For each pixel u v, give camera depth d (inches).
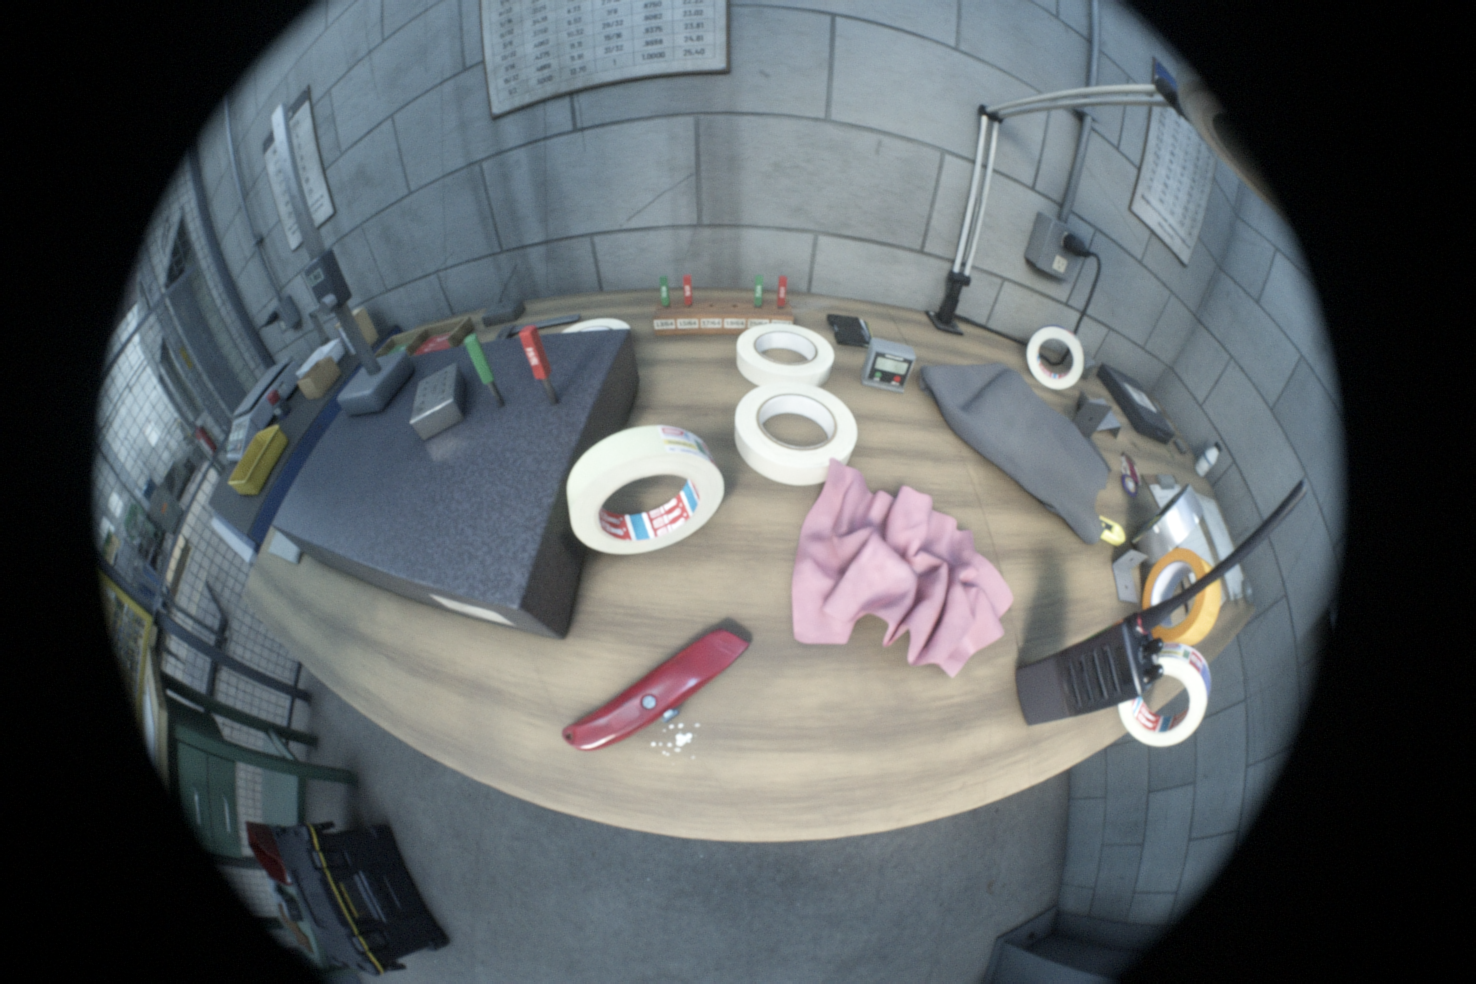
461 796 28.05
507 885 21.29
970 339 21.40
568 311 22.84
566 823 28.56
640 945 18.45
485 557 8.10
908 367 15.64
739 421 14.14
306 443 16.51
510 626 9.45
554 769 7.66
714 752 8.25
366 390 11.17
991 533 12.05
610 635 10.23
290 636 8.14
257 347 20.76
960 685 8.83
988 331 22.69
